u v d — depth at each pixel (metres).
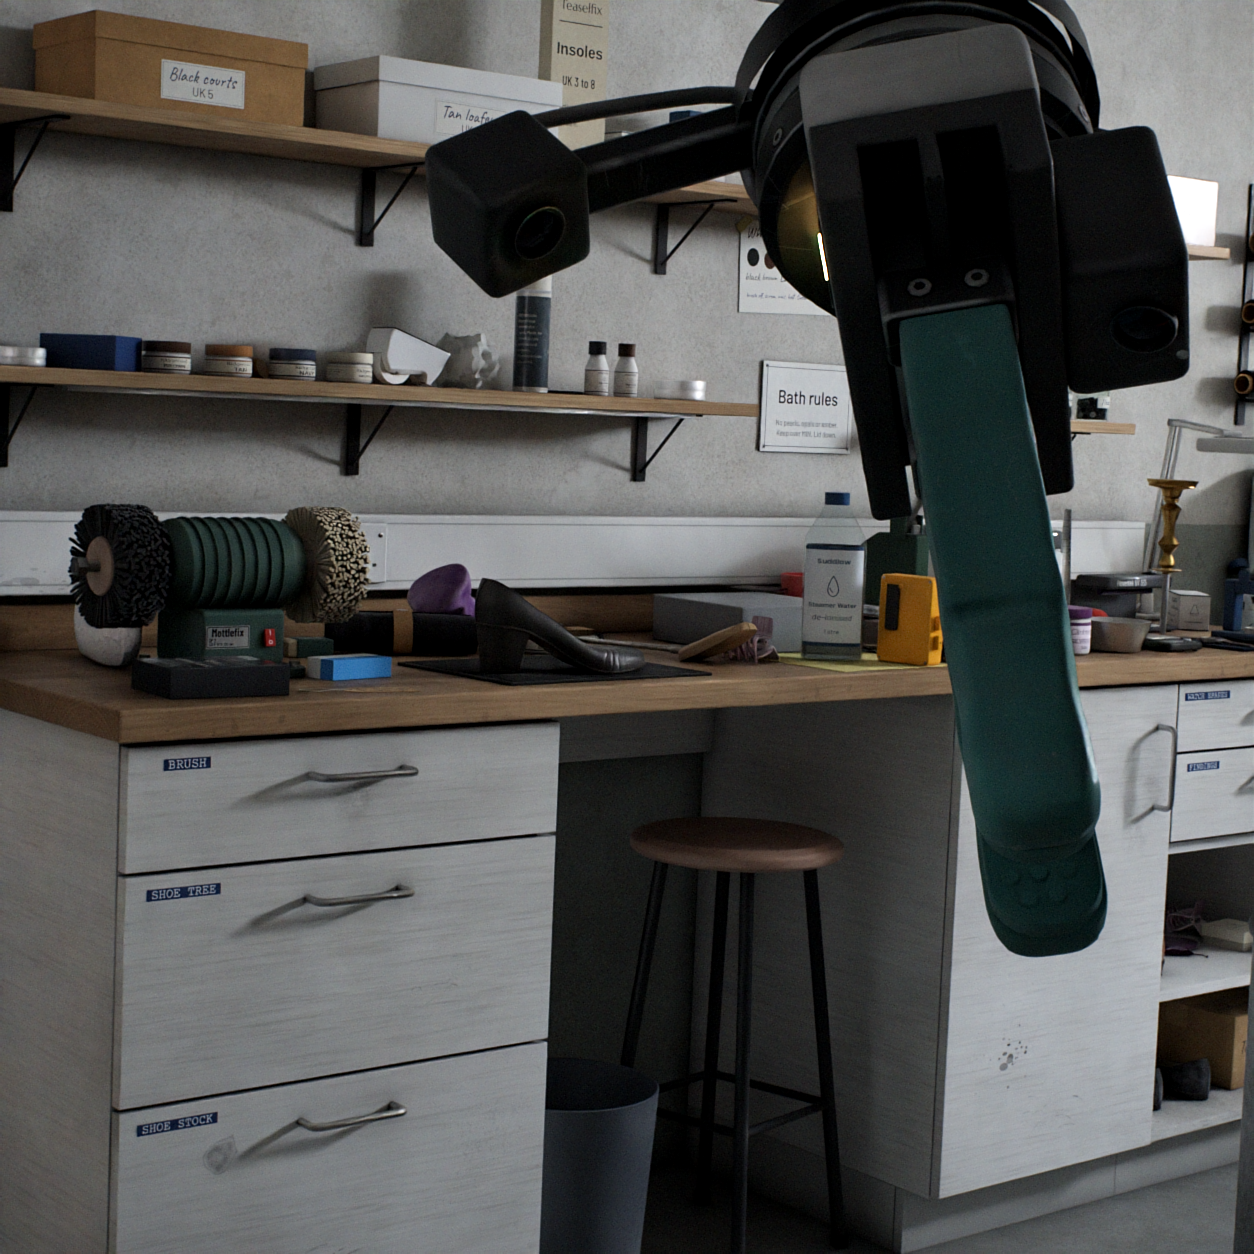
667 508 3.731
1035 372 0.407
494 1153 2.890
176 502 3.176
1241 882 4.252
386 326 3.365
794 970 3.656
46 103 2.798
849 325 0.396
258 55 2.983
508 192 0.425
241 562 2.809
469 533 3.438
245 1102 2.656
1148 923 3.680
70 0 3.016
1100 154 0.405
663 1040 3.826
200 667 2.616
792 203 0.422
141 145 3.097
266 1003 2.662
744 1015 3.313
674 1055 3.844
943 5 0.416
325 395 3.114
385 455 3.384
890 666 3.300
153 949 2.564
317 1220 2.732
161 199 3.123
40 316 3.028
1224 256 4.260
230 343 3.207
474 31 3.417
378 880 2.745
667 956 3.815
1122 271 0.389
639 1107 3.157
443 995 2.819
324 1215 2.738
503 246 0.433
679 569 3.702
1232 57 4.542
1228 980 3.868
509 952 2.877
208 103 2.946
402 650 3.170
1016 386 0.366
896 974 3.480
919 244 0.390
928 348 0.375
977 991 3.436
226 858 2.612
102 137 3.061
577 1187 3.123
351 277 3.321
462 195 0.428
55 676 2.769
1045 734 0.327
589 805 3.683
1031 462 0.355
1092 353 0.406
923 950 3.436
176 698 2.598
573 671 3.019
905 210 0.394
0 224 2.983
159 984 2.572
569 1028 3.697
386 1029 2.771
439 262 3.414
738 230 3.775
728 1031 3.782
